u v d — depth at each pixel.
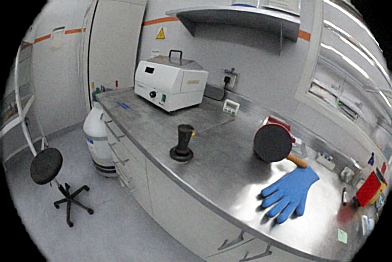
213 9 0.465
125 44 1.045
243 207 0.244
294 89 0.596
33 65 0.471
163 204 0.518
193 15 0.611
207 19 0.651
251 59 0.688
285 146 0.333
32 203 0.347
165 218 0.596
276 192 0.266
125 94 0.639
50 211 0.475
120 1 0.677
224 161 0.364
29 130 0.695
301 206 0.227
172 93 0.488
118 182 1.097
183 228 0.505
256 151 0.398
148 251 0.651
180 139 0.308
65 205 0.632
